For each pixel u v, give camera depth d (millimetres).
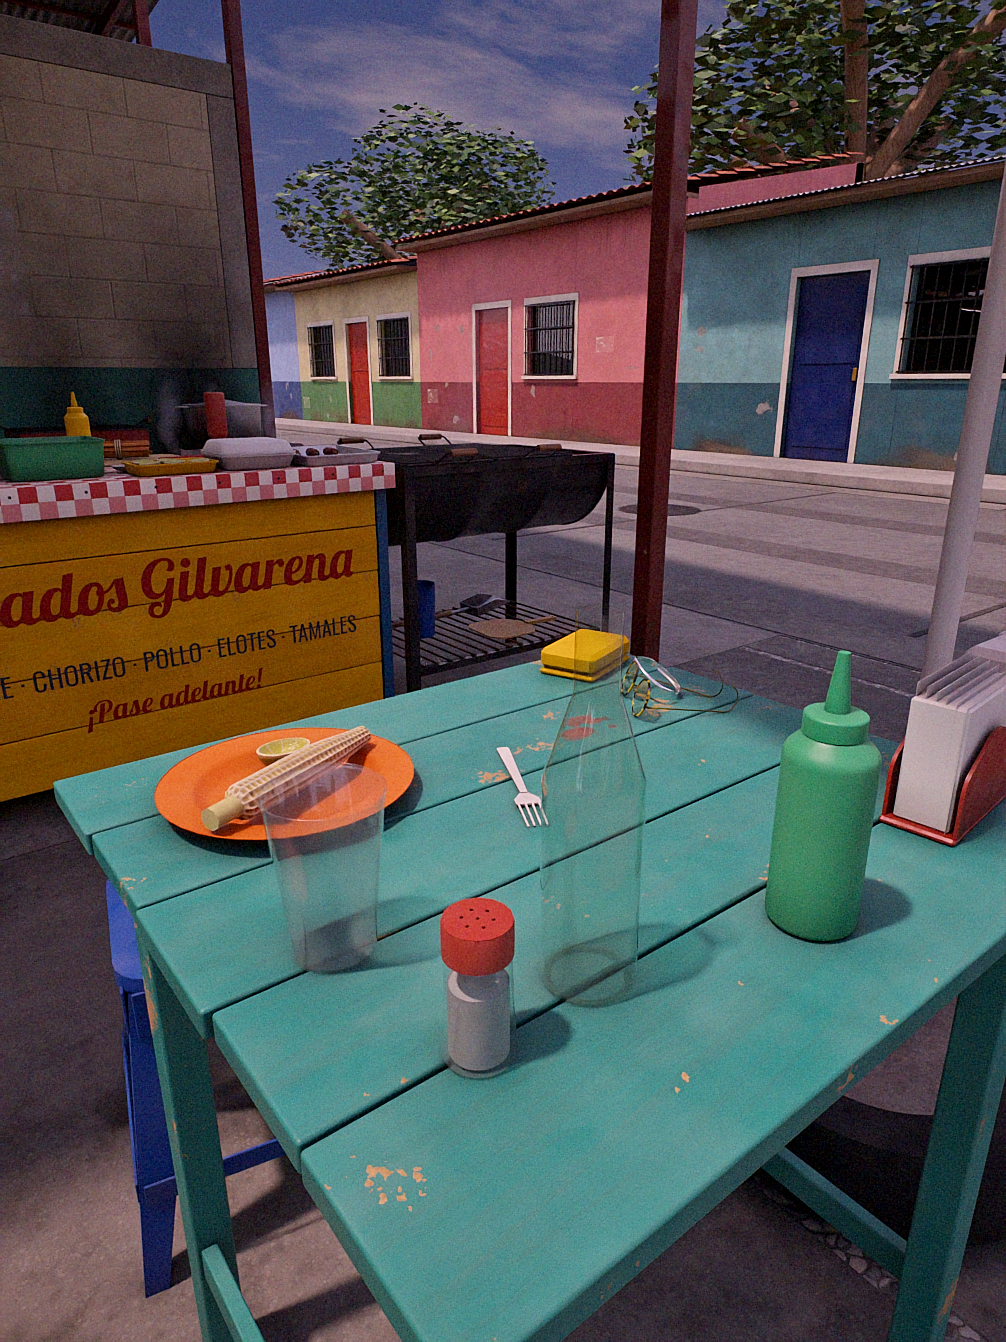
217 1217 927
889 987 518
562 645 1068
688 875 635
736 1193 1210
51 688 2080
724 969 534
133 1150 1088
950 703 662
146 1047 1007
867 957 545
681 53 2565
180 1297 1074
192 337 5009
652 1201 383
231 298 5089
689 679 1050
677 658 3529
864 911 592
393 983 522
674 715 937
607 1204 382
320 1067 458
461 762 823
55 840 2139
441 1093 441
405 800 749
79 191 4488
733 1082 448
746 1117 427
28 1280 1094
